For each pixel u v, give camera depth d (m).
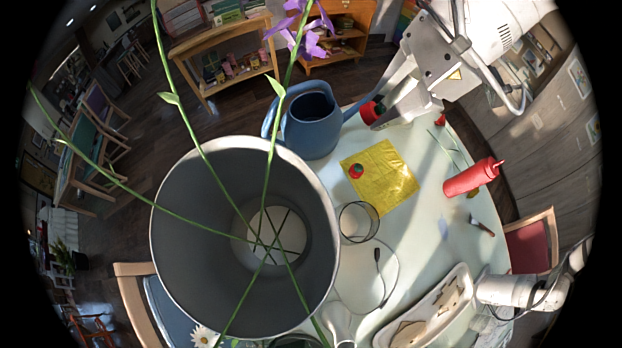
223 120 1.387
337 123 0.339
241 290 0.168
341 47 1.583
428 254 0.322
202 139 1.314
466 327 0.197
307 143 0.337
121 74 1.666
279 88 0.098
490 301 0.171
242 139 0.152
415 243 0.337
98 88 0.771
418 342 0.213
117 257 0.808
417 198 0.381
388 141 0.443
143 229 0.976
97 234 0.844
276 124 0.125
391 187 0.392
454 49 0.074
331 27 0.080
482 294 0.211
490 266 0.261
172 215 0.143
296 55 0.094
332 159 0.423
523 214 0.802
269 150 0.143
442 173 0.406
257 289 0.183
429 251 0.325
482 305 0.218
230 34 0.871
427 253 0.324
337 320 0.213
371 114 0.226
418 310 0.260
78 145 0.484
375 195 0.386
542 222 0.192
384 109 0.221
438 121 0.445
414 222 0.357
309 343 0.243
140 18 1.873
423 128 0.466
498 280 0.185
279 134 0.452
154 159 1.244
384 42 1.981
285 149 0.142
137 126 1.433
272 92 1.504
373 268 0.320
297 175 0.164
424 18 0.098
